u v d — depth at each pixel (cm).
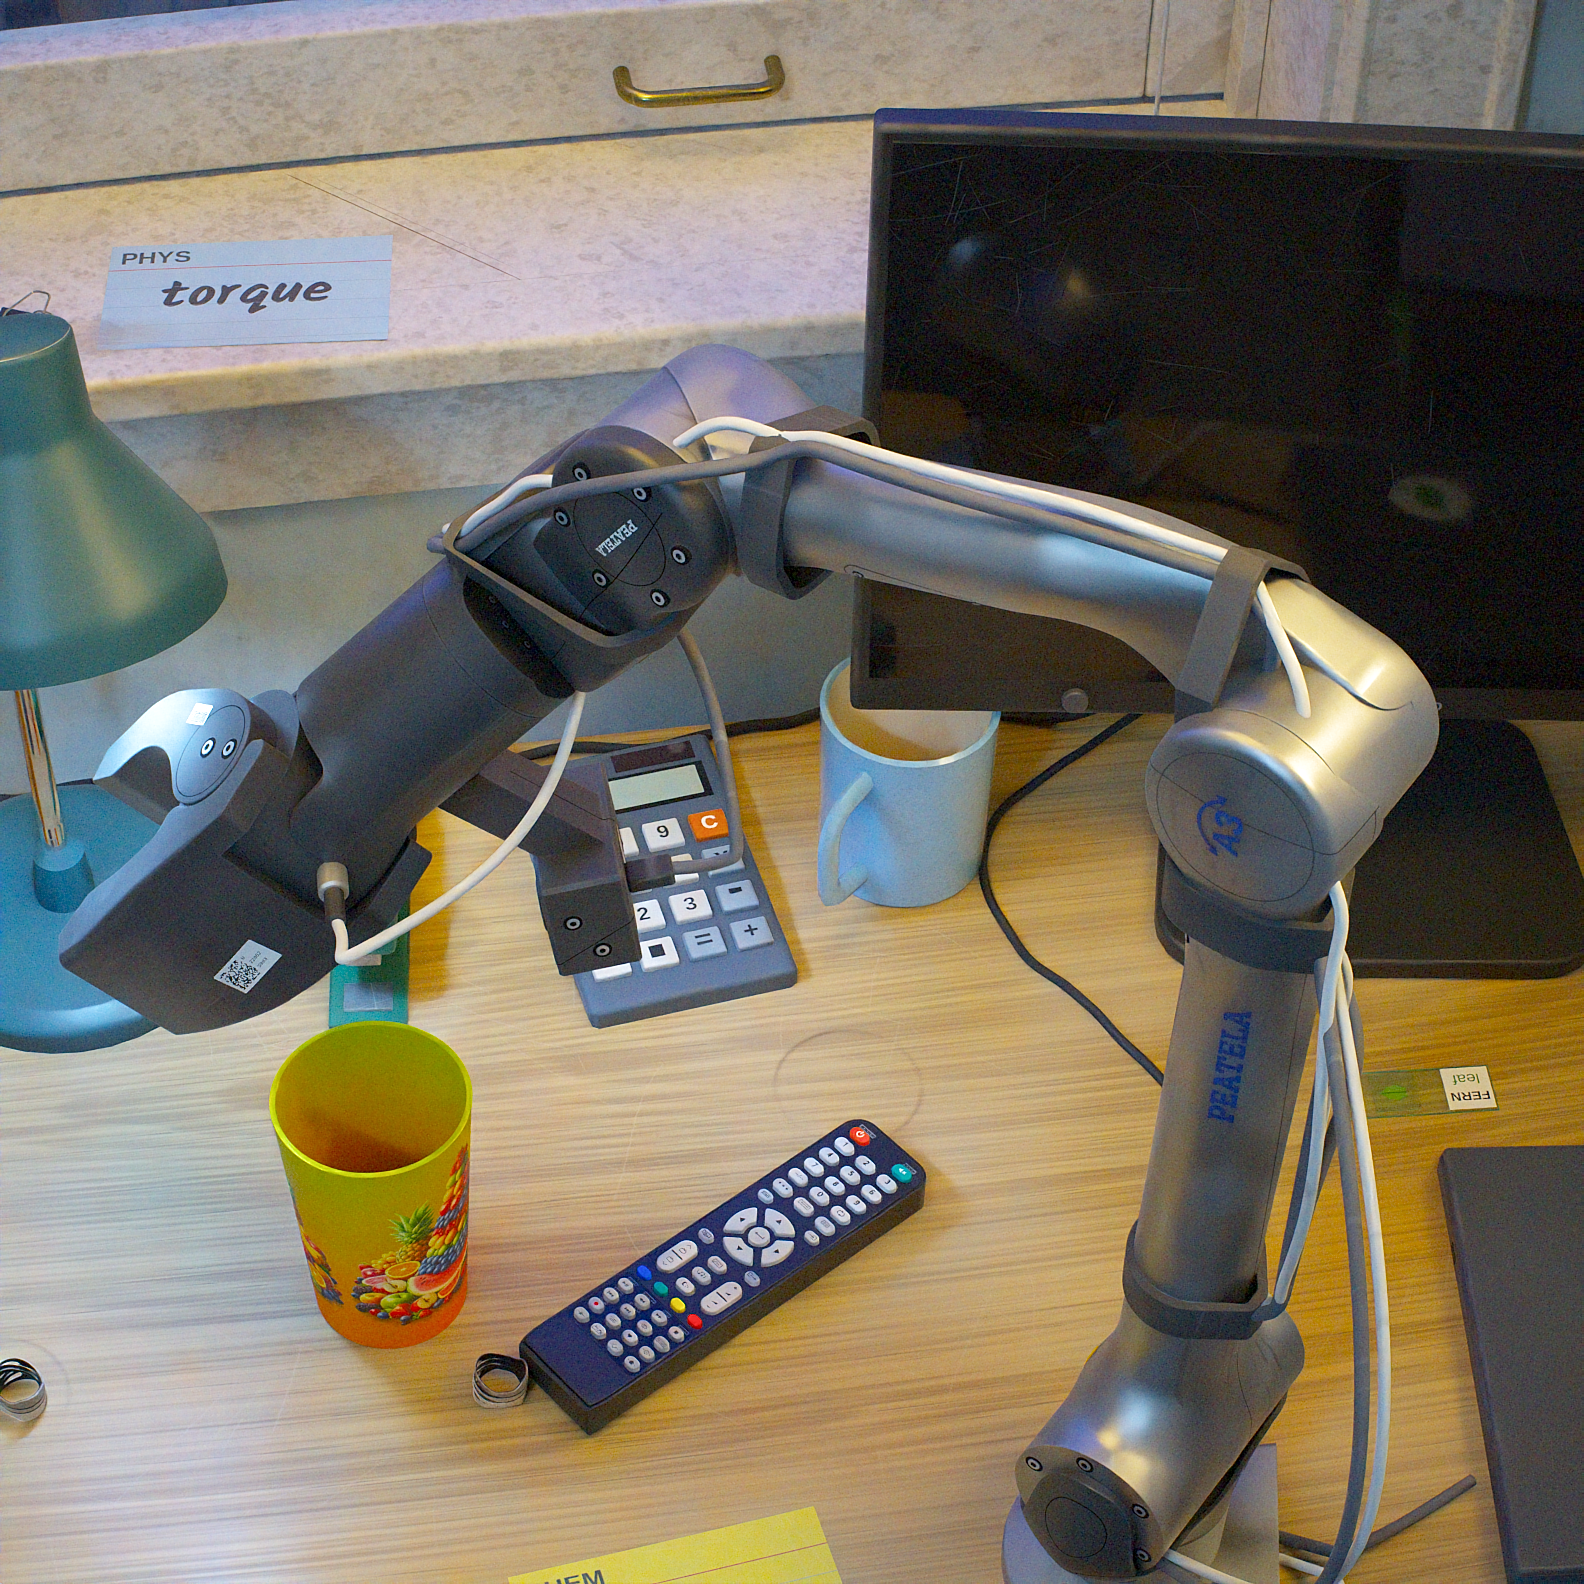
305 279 150.2
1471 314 141.3
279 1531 136.0
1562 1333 141.5
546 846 128.4
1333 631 101.8
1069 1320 144.5
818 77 157.7
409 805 120.4
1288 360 142.8
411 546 160.9
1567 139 136.9
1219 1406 124.7
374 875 122.4
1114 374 143.3
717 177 156.2
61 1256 145.3
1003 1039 155.3
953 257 139.5
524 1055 154.0
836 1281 145.7
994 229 138.7
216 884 120.8
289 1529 136.1
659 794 162.9
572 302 149.3
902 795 155.1
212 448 153.0
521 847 128.2
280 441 153.4
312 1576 134.6
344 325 147.9
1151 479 146.8
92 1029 152.5
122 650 119.7
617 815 162.1
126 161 154.5
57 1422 139.3
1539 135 137.0
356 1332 142.0
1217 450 145.8
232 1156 149.5
